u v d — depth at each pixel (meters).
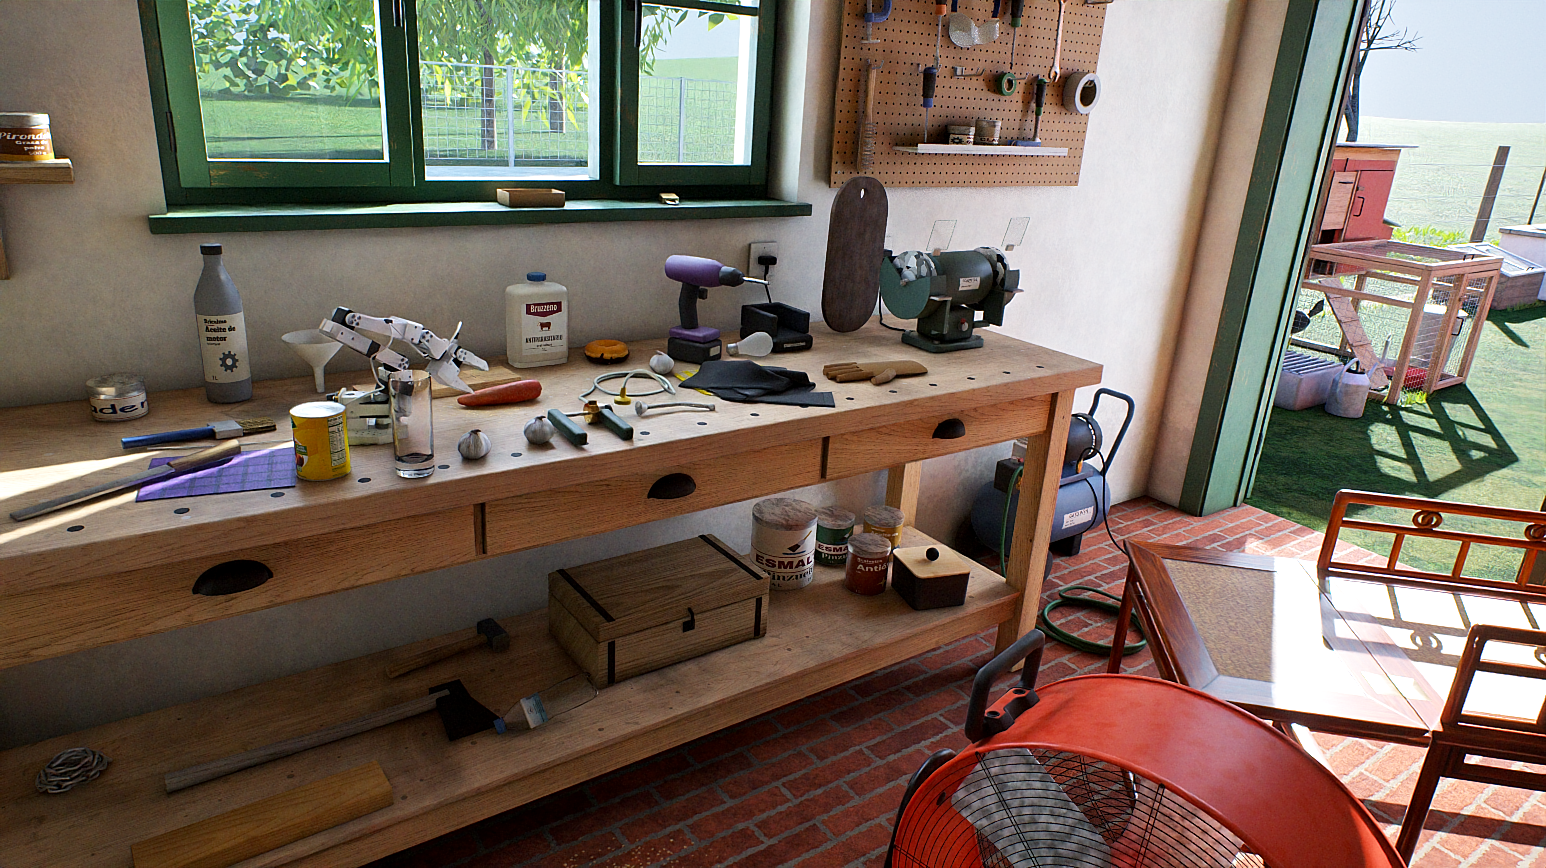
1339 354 6.611
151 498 1.363
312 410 1.454
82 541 1.238
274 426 1.645
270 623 2.053
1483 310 5.870
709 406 1.881
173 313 1.776
